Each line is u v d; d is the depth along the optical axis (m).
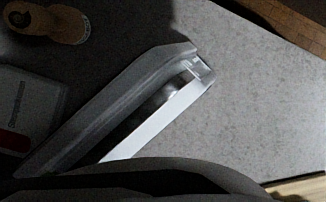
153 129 0.238
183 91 0.235
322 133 0.365
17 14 0.238
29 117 0.295
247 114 0.346
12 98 0.289
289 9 1.177
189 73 0.238
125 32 0.308
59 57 0.304
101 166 0.061
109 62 0.312
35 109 0.294
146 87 0.227
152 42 0.314
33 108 0.294
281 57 0.338
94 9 0.299
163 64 0.217
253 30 0.327
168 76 0.228
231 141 0.349
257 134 0.352
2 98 0.288
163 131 0.335
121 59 0.313
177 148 0.341
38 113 0.295
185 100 0.237
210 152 0.348
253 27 0.326
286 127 0.356
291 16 1.184
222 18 0.319
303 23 1.197
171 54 0.220
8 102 0.289
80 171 0.058
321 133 0.365
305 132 0.361
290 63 0.341
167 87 0.203
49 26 0.254
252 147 0.355
